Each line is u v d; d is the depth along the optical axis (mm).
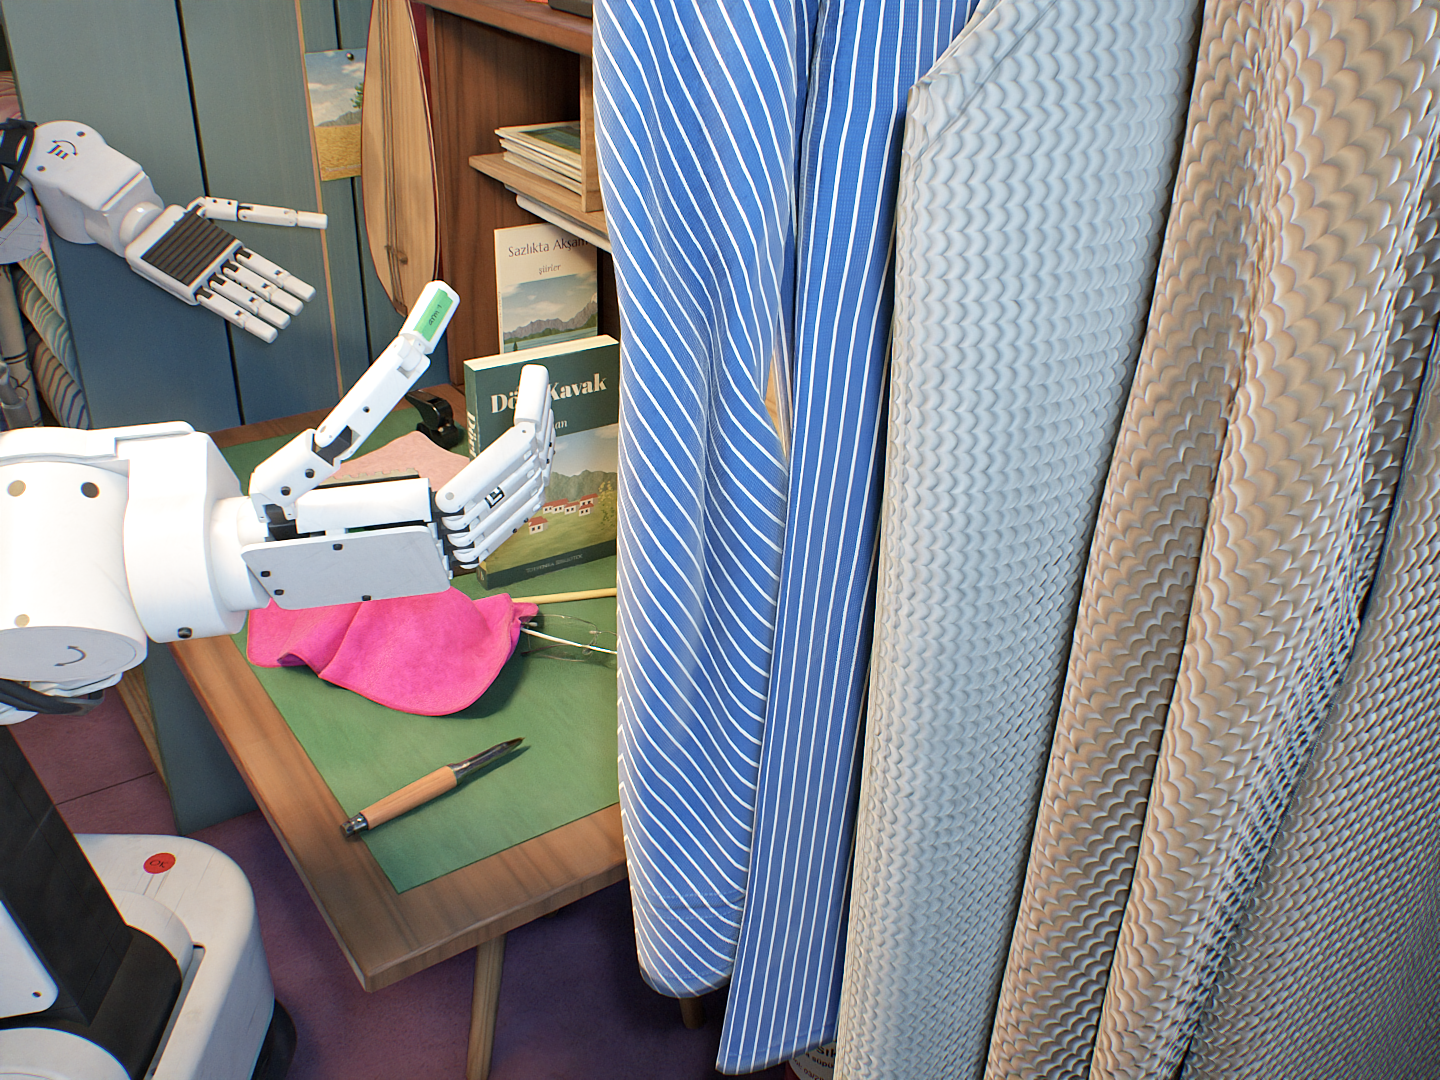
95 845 1309
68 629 548
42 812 1035
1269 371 249
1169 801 304
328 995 1630
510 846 812
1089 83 321
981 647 388
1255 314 254
